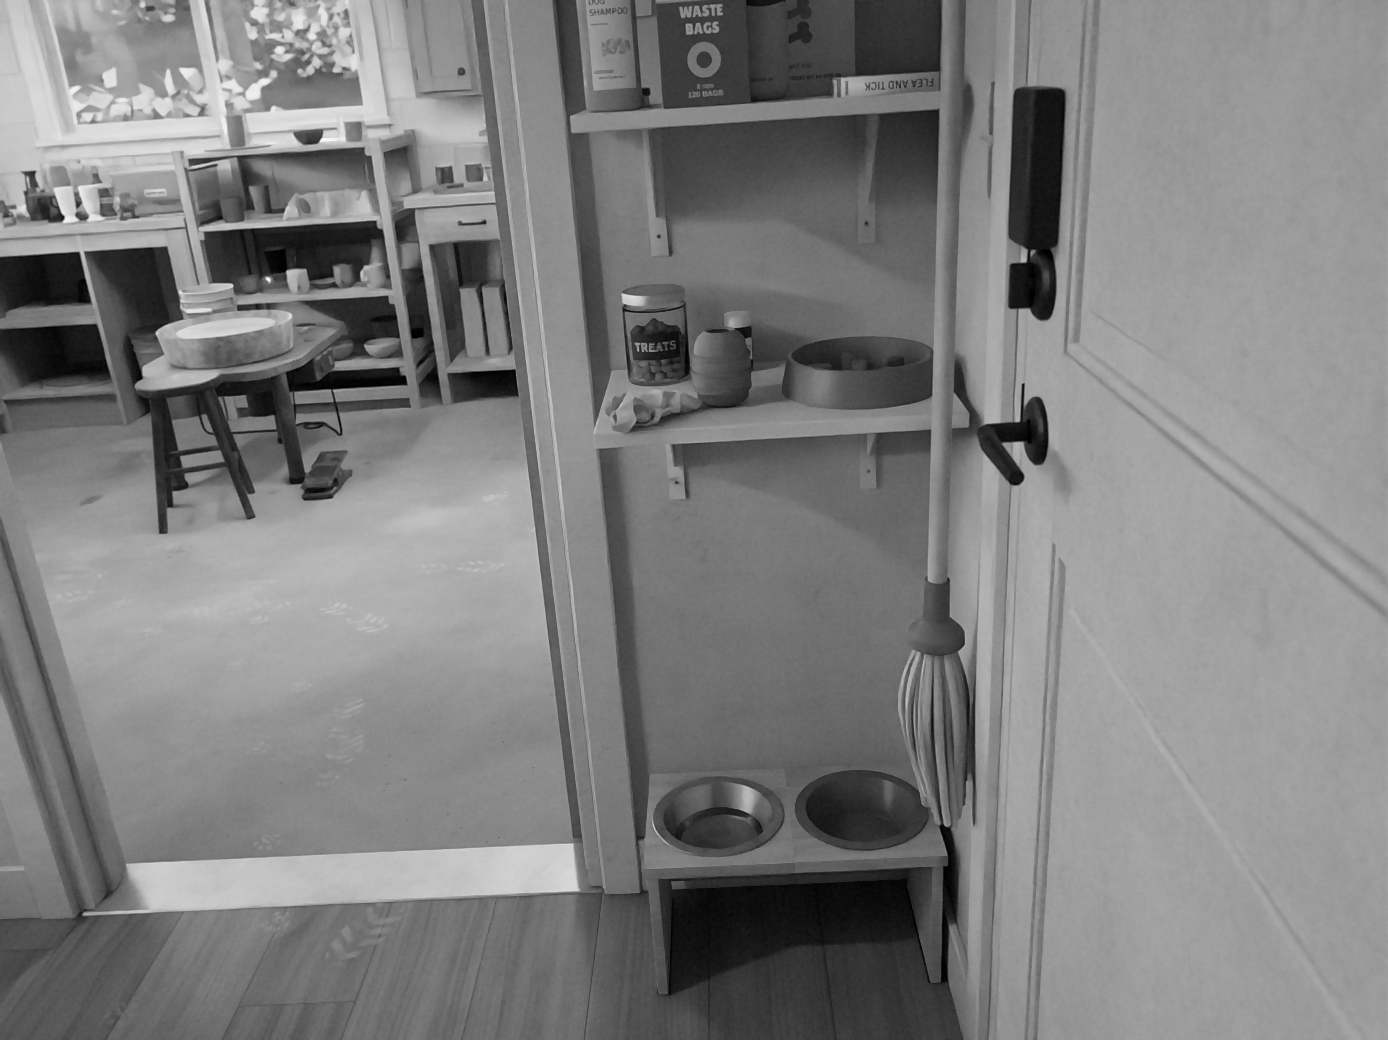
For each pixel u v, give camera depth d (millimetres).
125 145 5080
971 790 1536
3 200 4817
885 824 1790
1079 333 1002
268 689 2701
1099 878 1012
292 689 2694
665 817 1758
